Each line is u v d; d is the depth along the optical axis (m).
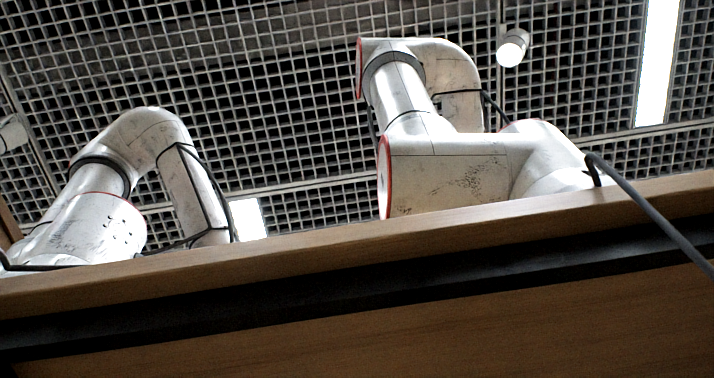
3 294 0.502
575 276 0.469
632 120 3.573
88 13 3.723
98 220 0.673
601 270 0.468
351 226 0.514
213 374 0.566
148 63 3.239
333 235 0.505
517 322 0.553
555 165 0.594
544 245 0.492
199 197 0.936
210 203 0.959
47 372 0.553
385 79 0.879
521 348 0.572
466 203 0.627
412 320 0.544
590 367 0.593
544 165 0.602
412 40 1.001
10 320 0.512
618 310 0.552
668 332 0.573
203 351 0.549
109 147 1.035
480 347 0.568
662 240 0.473
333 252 0.496
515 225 0.491
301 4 3.424
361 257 0.501
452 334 0.556
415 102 0.774
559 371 0.593
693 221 0.489
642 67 3.377
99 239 0.649
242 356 0.556
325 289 0.483
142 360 0.551
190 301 0.497
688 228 0.481
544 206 0.496
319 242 0.499
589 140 3.631
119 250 0.666
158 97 3.315
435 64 0.982
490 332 0.558
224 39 3.159
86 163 1.000
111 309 0.504
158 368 0.558
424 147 0.630
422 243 0.496
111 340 0.477
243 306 0.480
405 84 0.836
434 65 0.982
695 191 0.484
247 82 4.027
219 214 0.958
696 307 0.557
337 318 0.537
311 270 0.505
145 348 0.543
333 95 4.112
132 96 3.302
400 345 0.560
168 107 4.094
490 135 0.657
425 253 0.502
